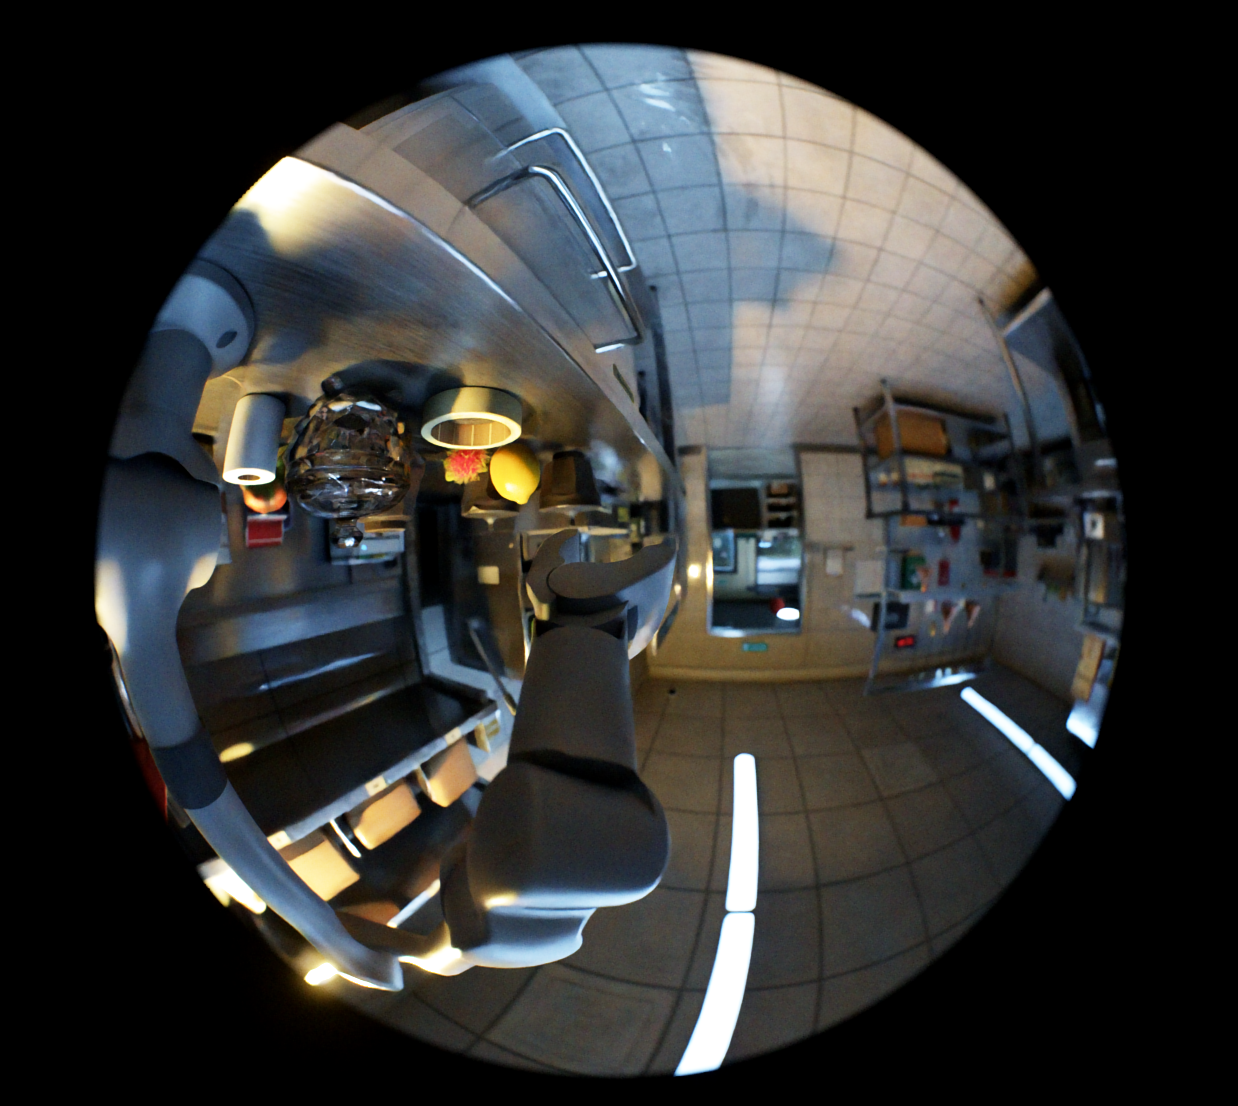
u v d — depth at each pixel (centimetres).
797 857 85.7
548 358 17.3
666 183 35.3
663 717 263.8
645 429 38.8
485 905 5.2
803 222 37.2
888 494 240.3
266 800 12.8
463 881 7.4
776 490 448.6
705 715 259.1
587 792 9.3
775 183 25.6
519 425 23.8
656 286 85.5
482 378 18.6
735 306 92.4
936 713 144.9
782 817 119.6
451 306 10.3
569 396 23.6
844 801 112.0
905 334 67.6
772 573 806.3
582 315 21.6
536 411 26.1
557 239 15.8
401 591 68.2
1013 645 119.8
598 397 24.1
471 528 70.5
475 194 6.7
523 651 67.9
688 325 111.2
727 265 68.6
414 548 69.8
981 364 46.5
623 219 51.6
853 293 60.6
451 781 50.7
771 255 57.7
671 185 35.9
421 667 69.9
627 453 42.7
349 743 36.9
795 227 40.8
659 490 78.2
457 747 54.8
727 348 127.2
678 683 333.6
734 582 851.6
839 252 43.4
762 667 307.9
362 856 29.5
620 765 11.0
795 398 173.3
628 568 20.9
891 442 134.8
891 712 180.8
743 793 141.9
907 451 124.4
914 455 113.8
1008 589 81.0
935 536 217.0
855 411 164.2
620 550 226.9
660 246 63.5
